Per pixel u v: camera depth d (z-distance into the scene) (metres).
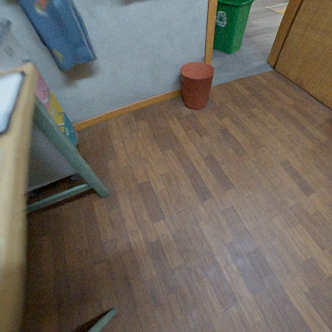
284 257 0.760
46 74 0.941
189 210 0.936
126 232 0.894
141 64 1.140
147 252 0.832
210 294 0.709
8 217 0.198
